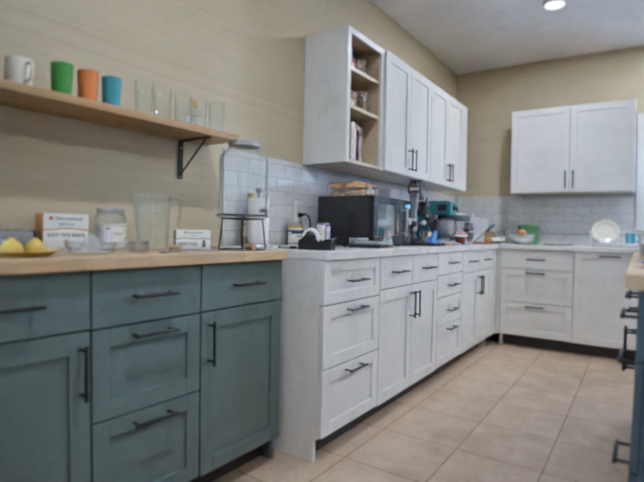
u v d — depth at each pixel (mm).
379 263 2345
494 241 4284
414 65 4118
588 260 3782
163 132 1902
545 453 2087
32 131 1569
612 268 3681
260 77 2498
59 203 1653
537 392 2917
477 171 4920
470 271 3570
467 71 4921
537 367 3477
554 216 4482
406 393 2876
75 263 1233
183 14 2071
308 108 2792
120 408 1380
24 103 1463
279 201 2644
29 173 1566
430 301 2938
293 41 2719
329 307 1985
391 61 3030
